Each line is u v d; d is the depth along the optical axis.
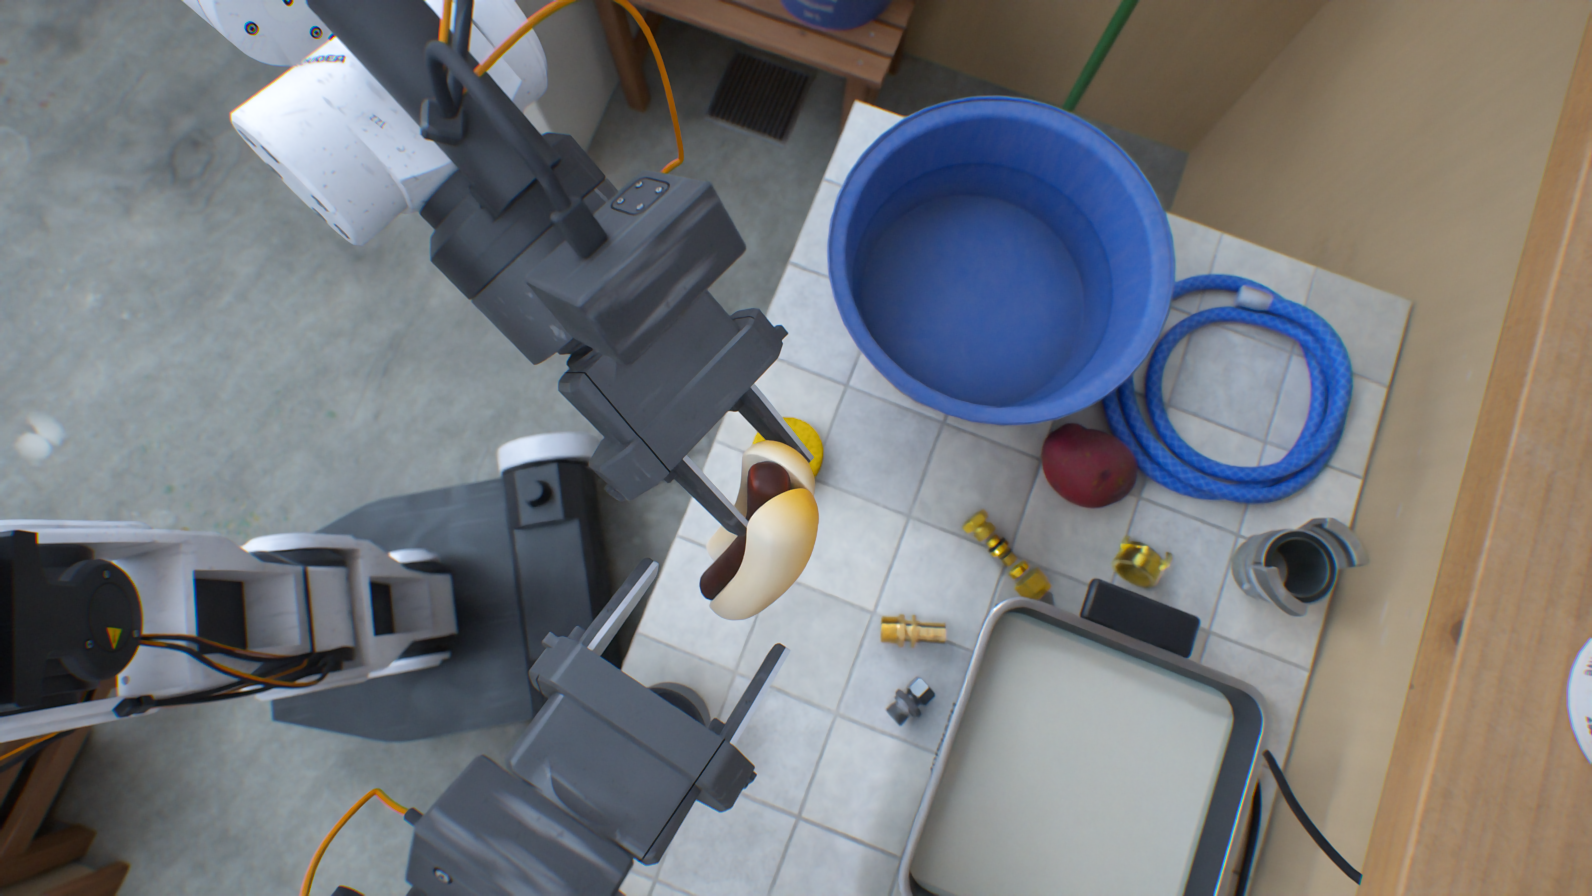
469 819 0.250
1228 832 0.647
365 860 1.536
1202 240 0.805
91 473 1.655
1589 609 0.333
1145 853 0.673
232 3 0.332
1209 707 0.692
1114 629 0.675
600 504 1.646
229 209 1.748
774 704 0.733
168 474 1.655
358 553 1.066
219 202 1.751
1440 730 0.326
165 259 1.730
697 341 0.387
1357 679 0.683
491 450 1.663
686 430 0.387
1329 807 0.660
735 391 0.396
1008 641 0.701
